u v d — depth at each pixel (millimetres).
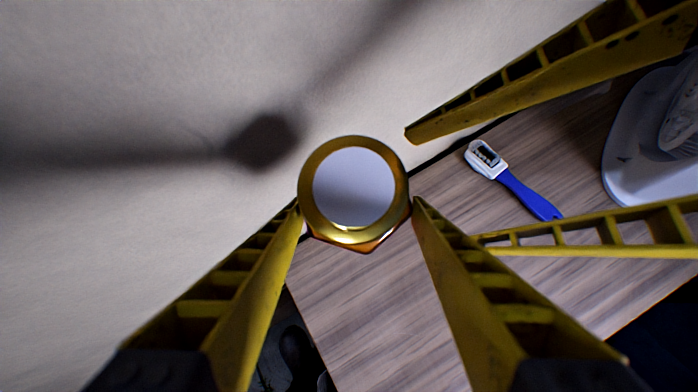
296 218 141
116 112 142
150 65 132
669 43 100
